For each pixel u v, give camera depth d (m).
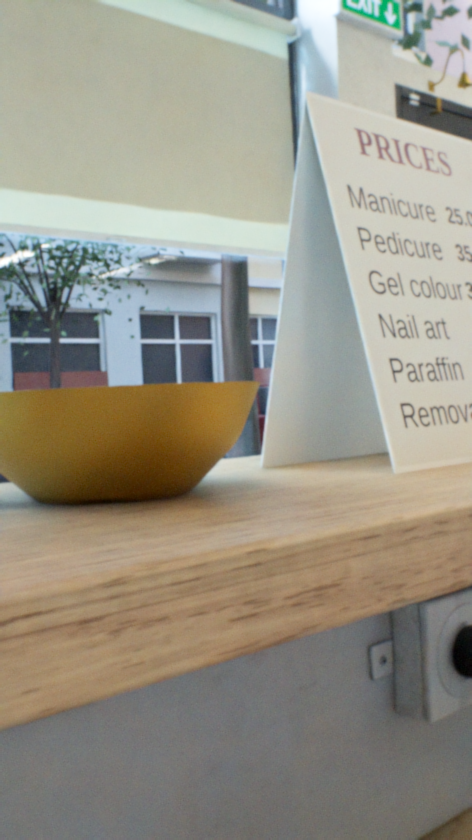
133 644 0.196
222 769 0.496
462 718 0.649
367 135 0.440
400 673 0.590
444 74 3.092
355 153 0.429
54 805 0.425
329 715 0.554
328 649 0.555
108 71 2.437
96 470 0.307
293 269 0.435
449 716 0.639
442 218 0.468
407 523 0.261
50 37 2.319
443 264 0.457
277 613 0.225
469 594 0.602
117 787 0.449
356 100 2.871
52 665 0.182
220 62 2.712
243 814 0.505
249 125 2.786
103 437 0.298
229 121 2.730
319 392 0.470
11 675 0.176
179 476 0.326
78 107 2.370
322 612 0.236
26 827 0.415
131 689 0.196
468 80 3.009
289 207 2.896
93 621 0.189
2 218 2.218
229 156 2.726
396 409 0.397
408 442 0.396
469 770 0.654
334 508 0.278
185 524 0.259
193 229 2.626
